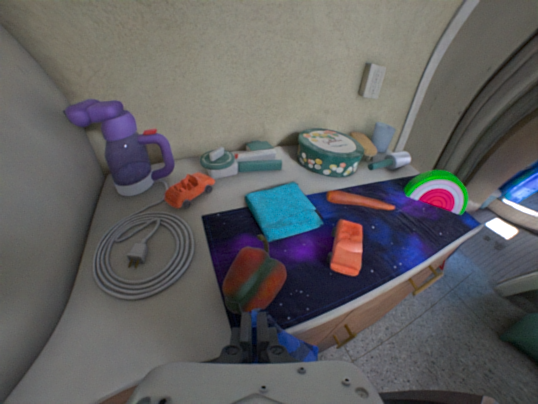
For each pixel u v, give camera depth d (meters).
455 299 1.227
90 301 0.261
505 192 1.985
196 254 0.354
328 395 0.066
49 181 0.280
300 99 0.595
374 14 0.474
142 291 0.285
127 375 0.206
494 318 1.145
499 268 1.467
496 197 1.985
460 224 0.486
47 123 0.300
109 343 0.227
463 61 1.122
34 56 0.323
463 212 0.526
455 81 1.176
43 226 0.255
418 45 0.583
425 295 1.249
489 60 1.043
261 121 0.600
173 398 0.061
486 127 1.124
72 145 0.350
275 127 0.631
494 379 0.918
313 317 0.294
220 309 0.290
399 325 1.095
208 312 0.285
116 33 0.330
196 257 0.350
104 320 0.246
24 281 0.222
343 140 0.605
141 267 0.320
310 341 0.484
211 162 0.481
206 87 0.476
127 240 0.354
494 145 1.265
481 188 1.624
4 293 0.207
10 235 0.219
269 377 0.076
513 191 1.997
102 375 0.203
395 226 0.453
